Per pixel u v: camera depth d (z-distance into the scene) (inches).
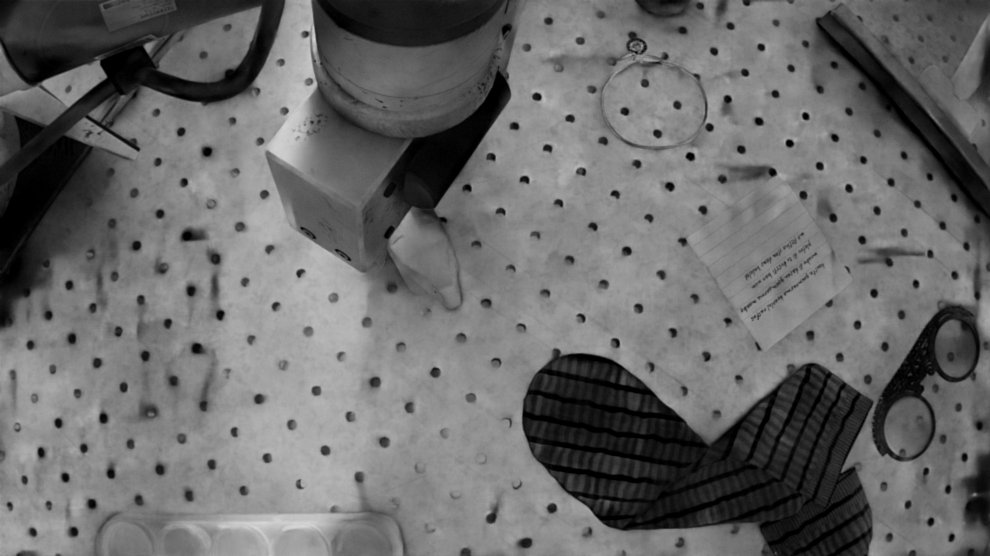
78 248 18.73
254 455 17.78
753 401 18.11
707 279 18.69
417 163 11.78
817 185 19.19
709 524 17.11
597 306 18.54
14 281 18.54
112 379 18.08
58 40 6.01
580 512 17.59
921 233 18.98
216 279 18.60
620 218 18.97
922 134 19.10
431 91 9.82
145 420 17.90
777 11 20.19
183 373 18.14
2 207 17.67
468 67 9.69
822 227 18.97
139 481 17.60
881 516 17.51
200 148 19.26
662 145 19.35
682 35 19.98
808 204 19.09
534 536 17.48
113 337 18.29
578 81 19.67
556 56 19.80
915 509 17.53
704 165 19.26
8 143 17.50
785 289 18.62
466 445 17.89
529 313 18.50
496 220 18.93
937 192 19.22
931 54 20.08
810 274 18.71
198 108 19.48
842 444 17.70
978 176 18.83
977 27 20.36
